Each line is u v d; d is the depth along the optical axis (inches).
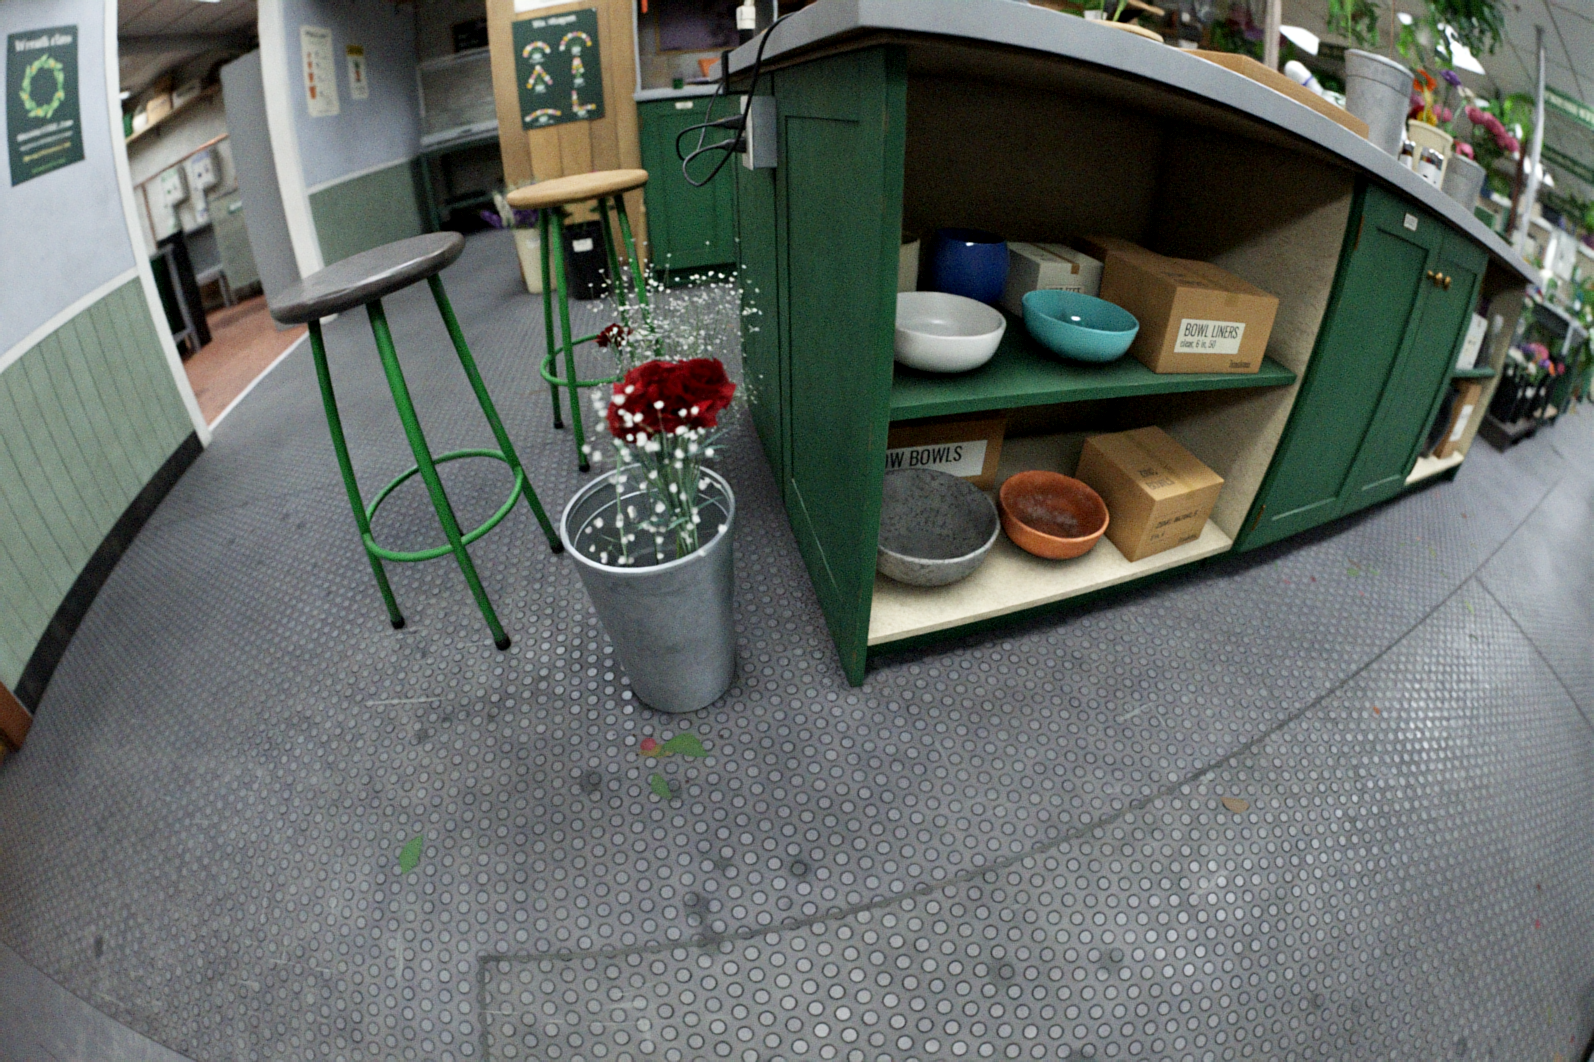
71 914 12.74
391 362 28.03
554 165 100.64
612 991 21.69
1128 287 30.17
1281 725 30.88
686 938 24.35
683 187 90.22
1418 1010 12.20
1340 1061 12.55
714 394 22.89
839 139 22.80
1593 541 39.42
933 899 25.63
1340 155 20.23
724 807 30.31
